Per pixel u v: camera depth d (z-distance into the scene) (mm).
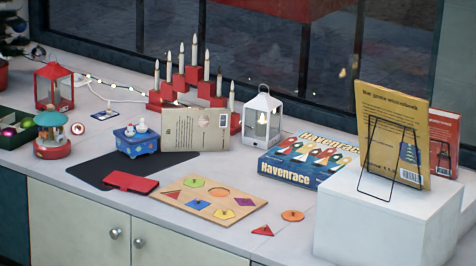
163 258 3106
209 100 3651
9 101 3827
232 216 3066
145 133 3452
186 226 3019
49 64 3699
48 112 3368
